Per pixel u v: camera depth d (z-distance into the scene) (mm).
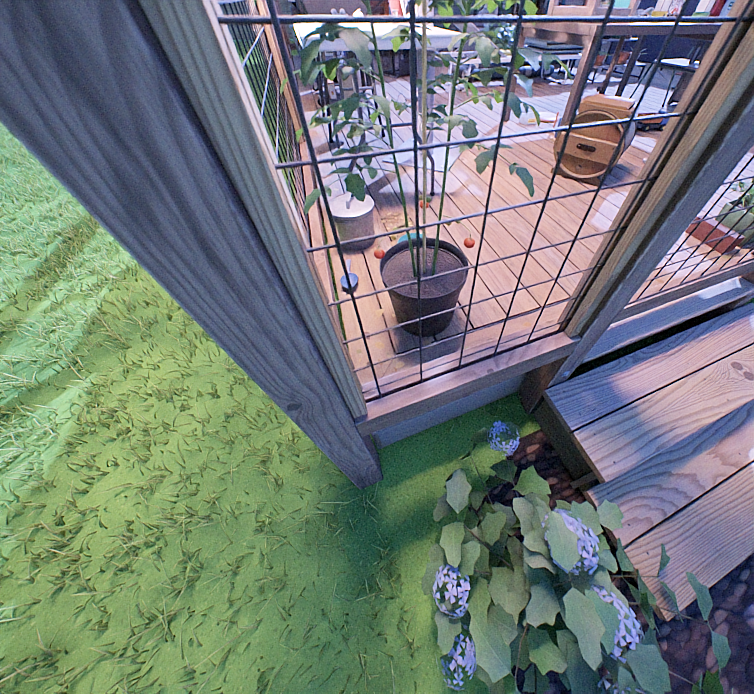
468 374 699
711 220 1353
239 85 200
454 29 4337
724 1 1907
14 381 1238
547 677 671
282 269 301
